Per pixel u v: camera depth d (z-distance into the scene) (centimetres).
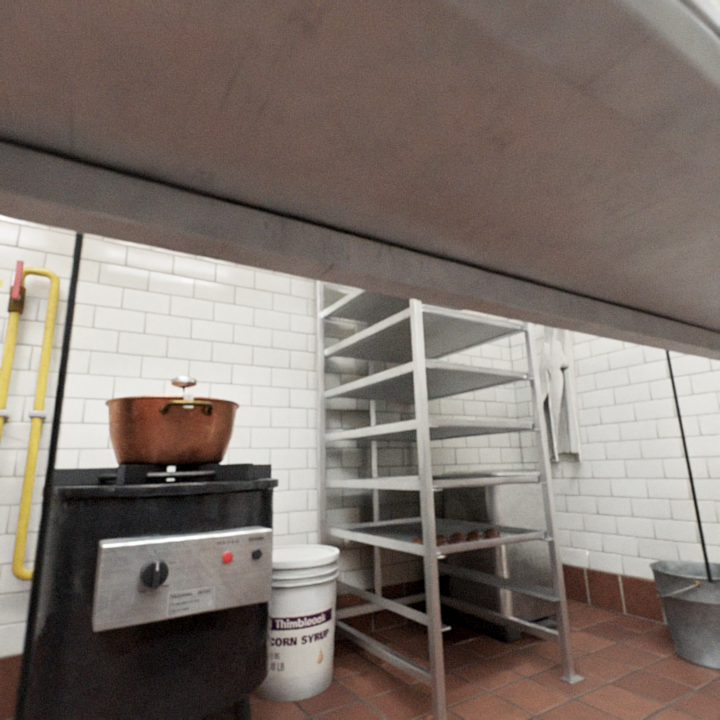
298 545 162.0
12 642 126.0
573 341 225.1
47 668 88.1
